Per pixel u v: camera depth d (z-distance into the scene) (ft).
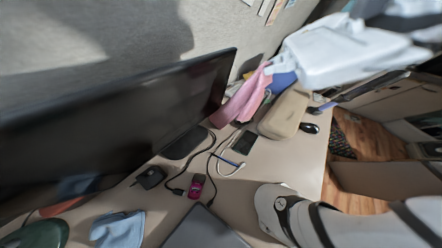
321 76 0.372
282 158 1.425
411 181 2.260
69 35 0.487
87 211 0.902
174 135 0.997
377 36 0.335
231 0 0.977
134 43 0.680
